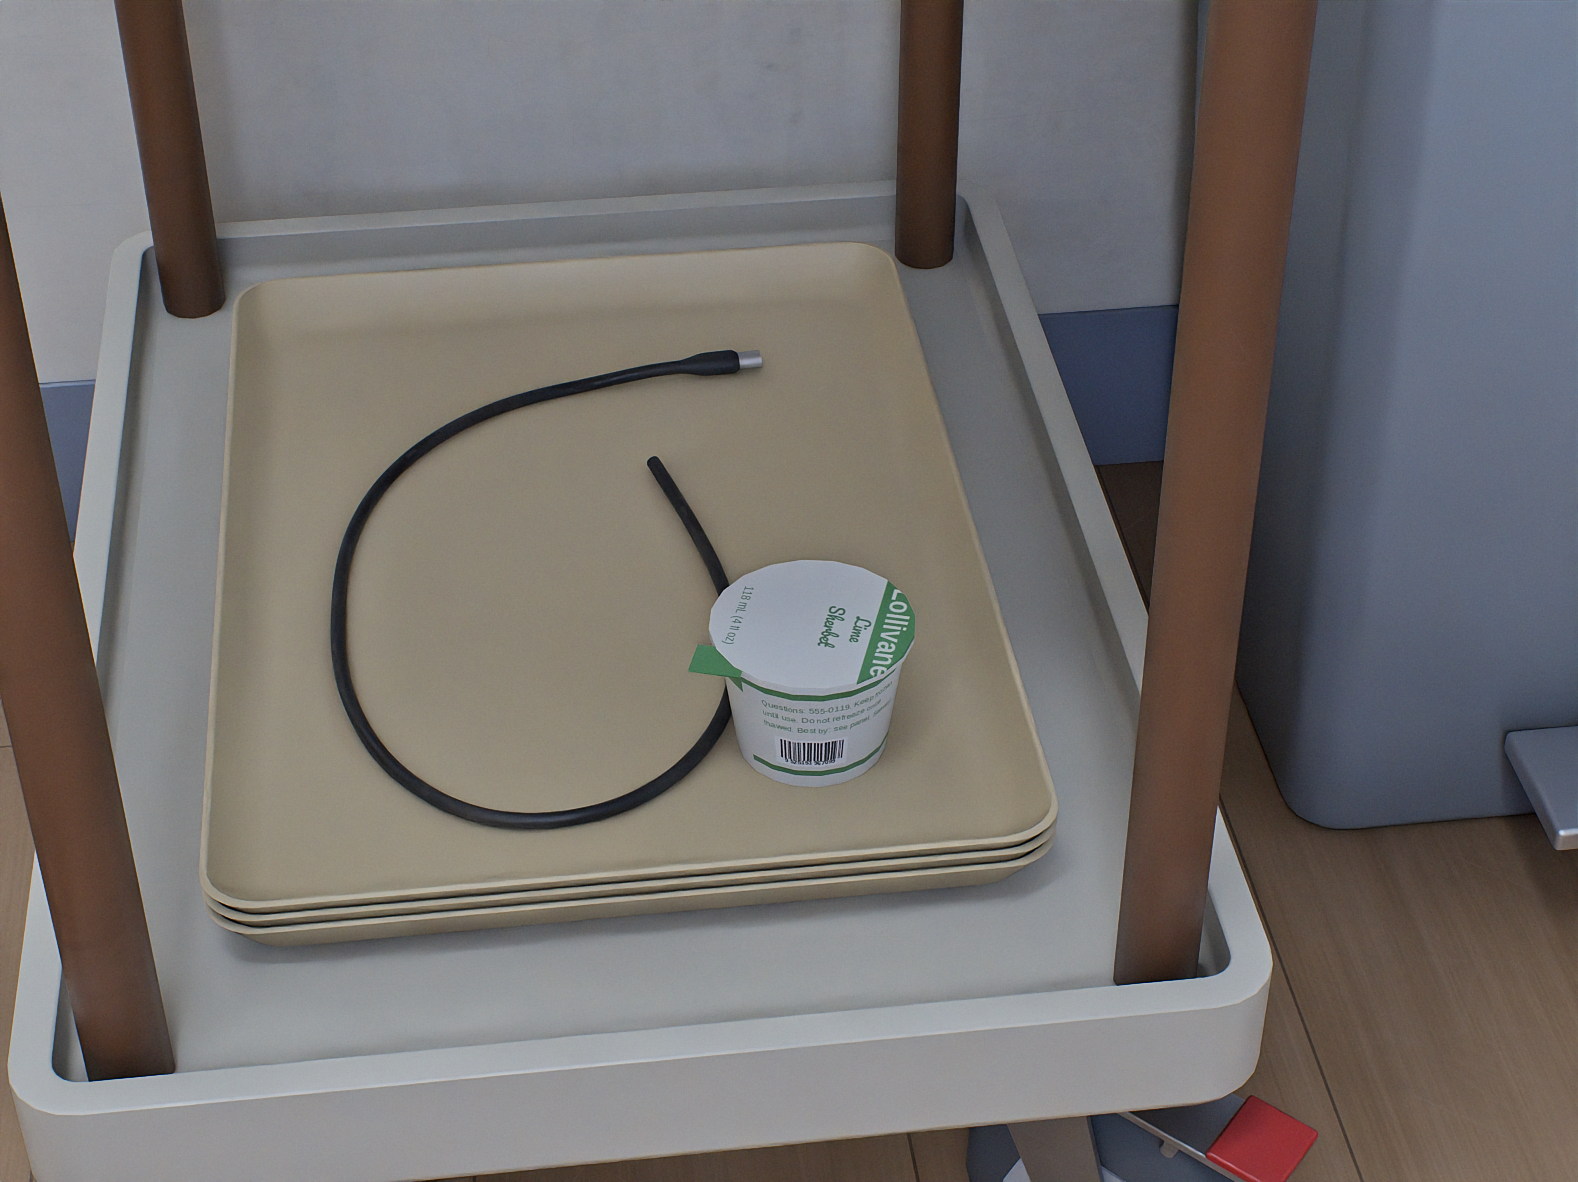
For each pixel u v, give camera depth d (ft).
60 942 2.870
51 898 2.829
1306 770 4.206
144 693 3.549
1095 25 4.512
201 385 4.111
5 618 2.592
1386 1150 3.768
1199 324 2.576
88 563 3.647
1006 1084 3.051
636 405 3.978
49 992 3.034
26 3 4.259
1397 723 4.119
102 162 4.438
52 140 4.404
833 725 3.257
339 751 3.384
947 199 4.305
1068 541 3.785
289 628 3.574
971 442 3.991
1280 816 4.298
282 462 3.867
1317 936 4.091
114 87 4.362
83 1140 2.923
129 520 3.836
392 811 3.298
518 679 3.492
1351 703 4.082
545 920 3.181
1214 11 2.403
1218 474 2.665
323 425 3.939
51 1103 2.908
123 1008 2.916
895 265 4.162
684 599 3.621
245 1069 2.945
